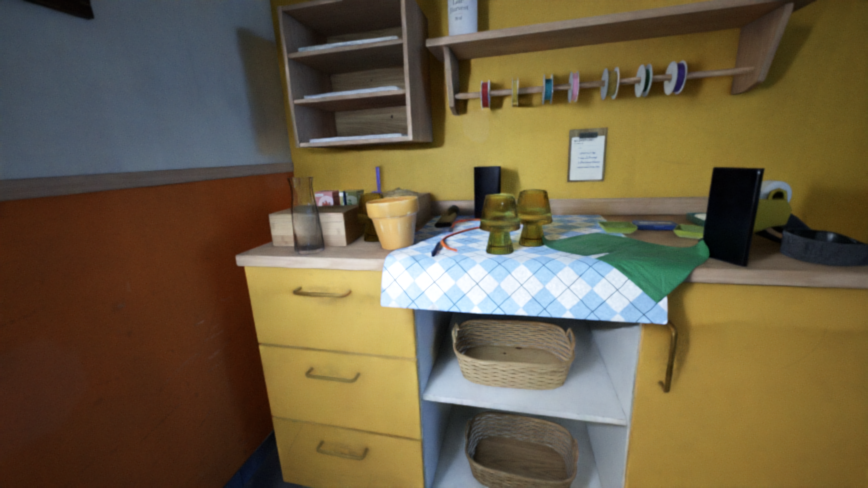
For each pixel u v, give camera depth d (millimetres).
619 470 927
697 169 1190
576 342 1225
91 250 824
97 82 831
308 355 1031
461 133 1350
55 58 755
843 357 697
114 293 873
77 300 799
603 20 969
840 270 657
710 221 753
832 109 1067
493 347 1209
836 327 687
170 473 1023
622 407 910
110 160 860
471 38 1061
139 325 932
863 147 1071
